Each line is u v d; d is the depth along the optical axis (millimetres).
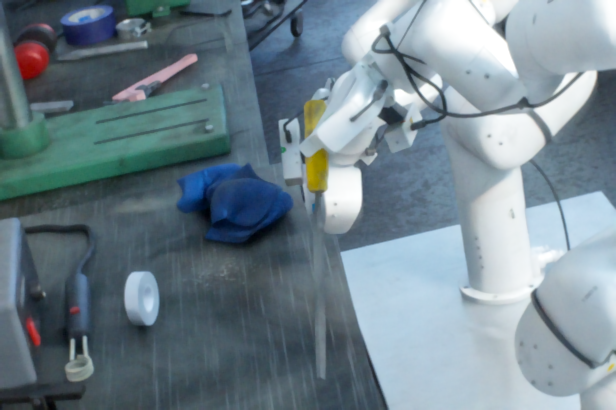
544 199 4132
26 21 3573
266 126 4957
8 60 2641
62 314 2135
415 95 1936
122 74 3116
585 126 4508
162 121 2729
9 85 2655
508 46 1488
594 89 4743
